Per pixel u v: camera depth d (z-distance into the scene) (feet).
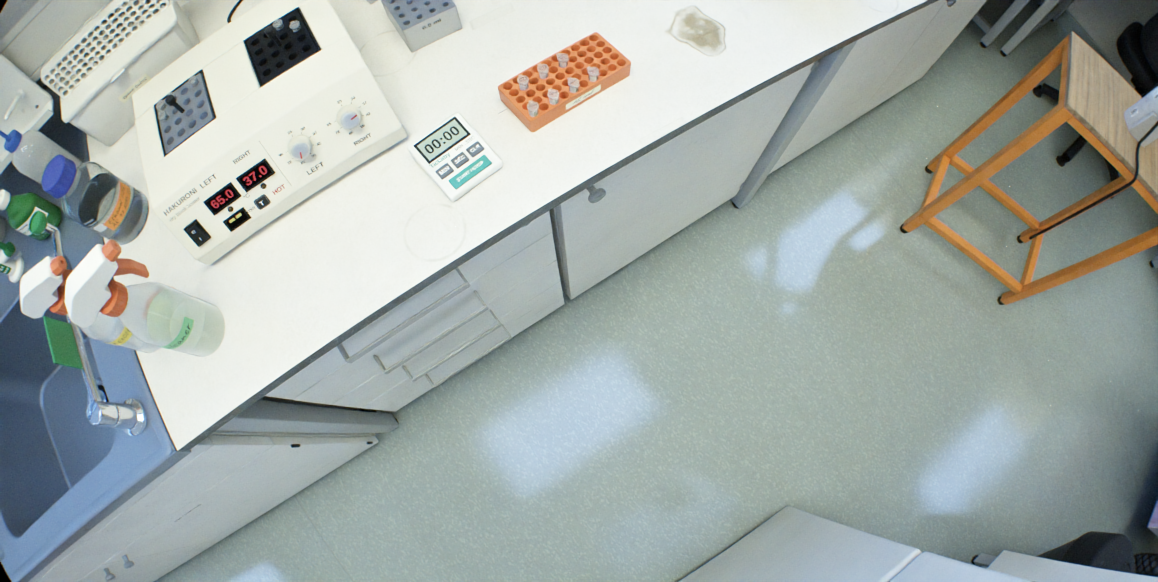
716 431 4.741
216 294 1.969
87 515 1.675
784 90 3.072
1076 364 4.896
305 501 4.496
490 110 2.175
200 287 1.975
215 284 1.979
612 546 4.480
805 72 2.988
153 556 3.078
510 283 3.284
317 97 1.786
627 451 4.692
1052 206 5.390
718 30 2.300
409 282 1.994
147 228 2.039
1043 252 5.231
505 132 2.149
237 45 1.845
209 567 4.249
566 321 4.965
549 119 2.135
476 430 4.715
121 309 1.372
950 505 4.540
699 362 4.891
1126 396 4.786
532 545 4.471
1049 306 5.066
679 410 4.785
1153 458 4.558
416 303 2.647
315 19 1.867
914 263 5.155
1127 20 4.926
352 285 1.988
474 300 3.154
